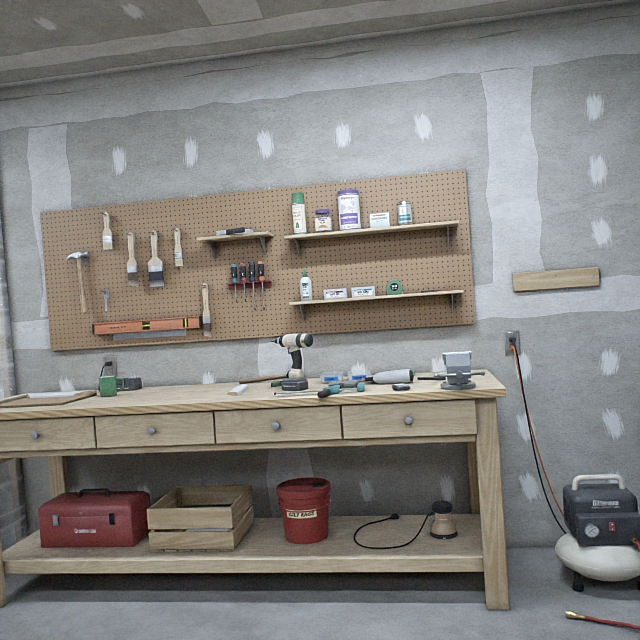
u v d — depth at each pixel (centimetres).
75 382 351.1
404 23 305.8
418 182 316.3
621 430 307.9
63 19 278.1
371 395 255.3
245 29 300.2
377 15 295.2
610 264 306.0
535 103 308.7
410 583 284.7
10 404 296.6
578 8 302.5
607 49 302.8
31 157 350.4
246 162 331.9
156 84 337.9
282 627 253.1
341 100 323.1
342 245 323.2
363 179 322.8
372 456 327.1
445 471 321.6
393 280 311.4
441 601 265.6
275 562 272.2
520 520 316.8
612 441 308.7
